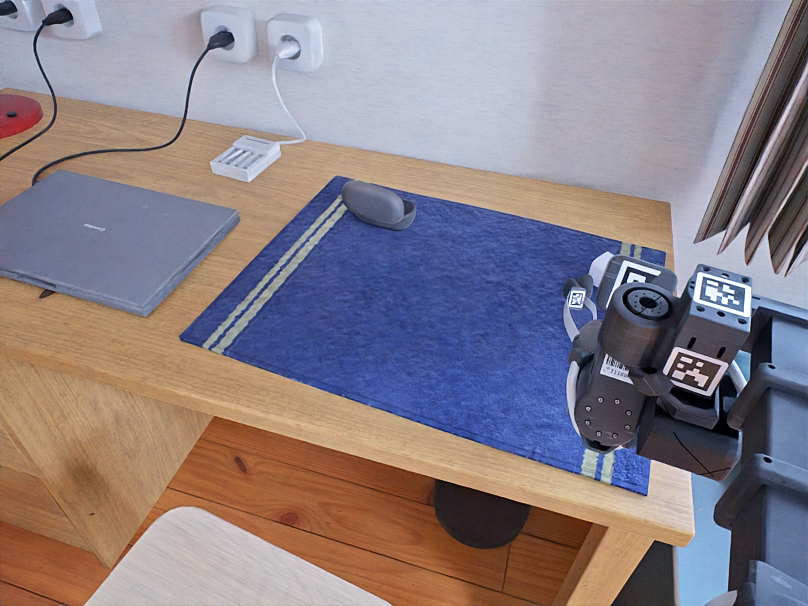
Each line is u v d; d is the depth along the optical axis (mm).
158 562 771
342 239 830
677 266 1052
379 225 844
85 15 1039
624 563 614
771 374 303
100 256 756
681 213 986
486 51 909
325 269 779
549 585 1207
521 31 875
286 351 667
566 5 836
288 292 742
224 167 943
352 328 698
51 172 949
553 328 709
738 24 791
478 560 1241
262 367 649
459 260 803
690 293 340
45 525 1139
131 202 850
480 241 837
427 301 738
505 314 725
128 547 1239
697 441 354
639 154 942
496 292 755
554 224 874
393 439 589
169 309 719
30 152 996
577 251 826
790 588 219
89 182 887
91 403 1037
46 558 1217
